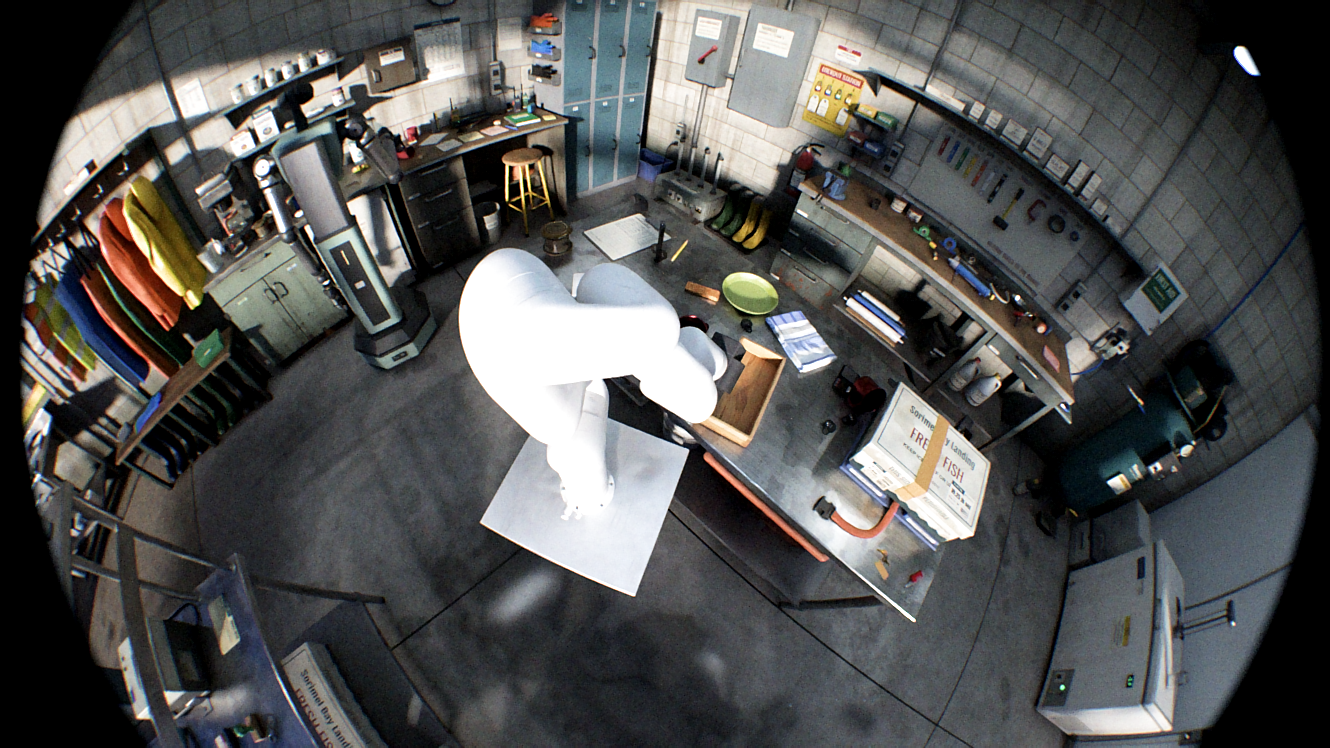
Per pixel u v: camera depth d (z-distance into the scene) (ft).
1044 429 6.539
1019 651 3.850
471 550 4.425
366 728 1.909
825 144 7.559
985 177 5.264
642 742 3.185
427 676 3.155
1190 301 2.448
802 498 2.761
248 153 3.090
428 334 6.207
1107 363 4.595
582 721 3.268
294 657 1.952
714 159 10.109
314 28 2.873
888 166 6.641
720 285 4.161
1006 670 3.649
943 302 7.528
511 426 5.723
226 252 3.418
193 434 3.415
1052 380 4.489
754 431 2.889
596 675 3.710
